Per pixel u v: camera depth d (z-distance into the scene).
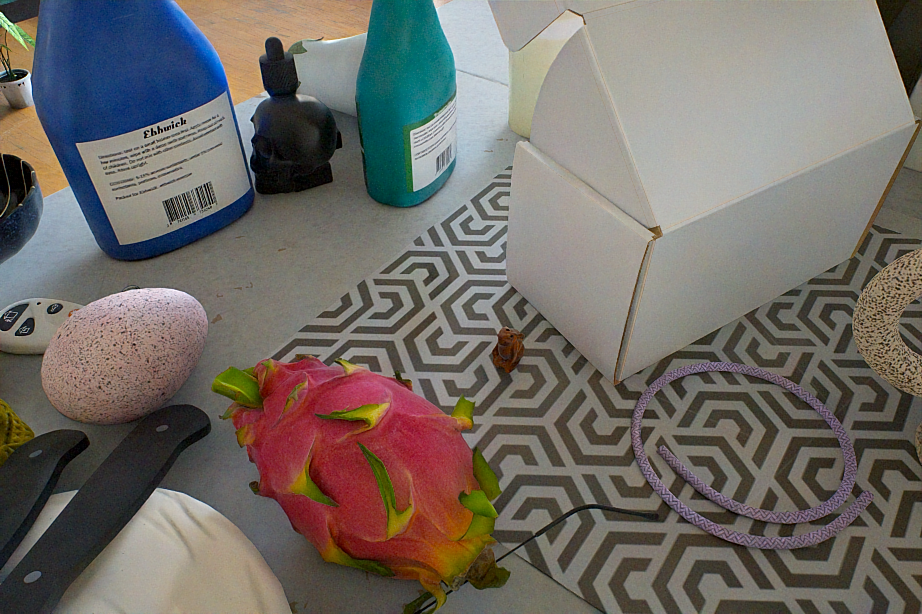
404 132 0.426
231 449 0.325
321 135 0.453
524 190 0.351
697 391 0.348
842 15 0.343
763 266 0.362
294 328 0.384
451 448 0.257
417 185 0.457
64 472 0.316
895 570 0.279
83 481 0.312
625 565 0.281
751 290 0.373
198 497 0.306
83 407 0.303
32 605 0.210
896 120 0.353
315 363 0.284
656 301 0.321
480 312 0.391
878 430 0.330
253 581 0.239
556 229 0.338
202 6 3.153
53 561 0.228
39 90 0.353
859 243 0.421
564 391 0.348
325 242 0.442
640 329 0.329
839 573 0.278
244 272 0.420
